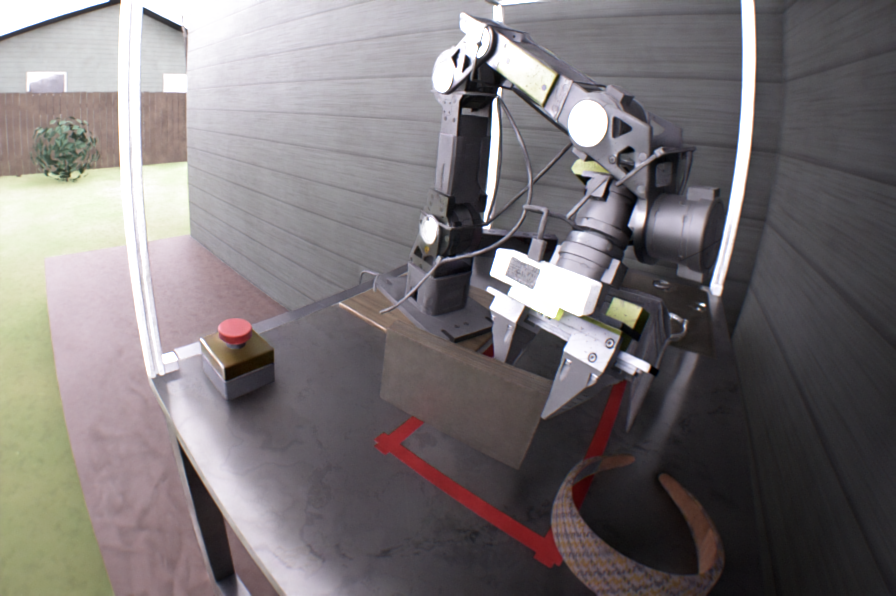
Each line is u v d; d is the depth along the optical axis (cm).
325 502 24.4
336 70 153.7
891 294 13.6
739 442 19.7
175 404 35.6
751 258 49.7
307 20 166.2
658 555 13.6
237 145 224.4
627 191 26.7
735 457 18.5
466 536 19.8
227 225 243.1
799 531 13.5
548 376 38.1
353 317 56.4
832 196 25.5
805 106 34.8
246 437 31.8
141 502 74.4
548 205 90.5
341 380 41.4
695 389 28.6
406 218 130.1
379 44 134.8
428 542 19.8
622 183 24.9
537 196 93.0
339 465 28.5
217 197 252.2
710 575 9.6
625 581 11.6
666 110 65.4
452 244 50.2
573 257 27.9
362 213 147.0
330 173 160.6
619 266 25.0
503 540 18.8
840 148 24.7
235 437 31.7
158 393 37.0
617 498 19.5
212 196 258.8
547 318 26.8
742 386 38.1
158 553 60.1
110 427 100.6
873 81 18.7
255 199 211.6
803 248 30.9
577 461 24.7
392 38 129.8
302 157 175.2
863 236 18.7
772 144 46.7
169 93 843.5
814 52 31.5
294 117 178.1
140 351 146.6
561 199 87.5
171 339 158.7
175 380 39.7
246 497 24.6
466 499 23.4
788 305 31.6
